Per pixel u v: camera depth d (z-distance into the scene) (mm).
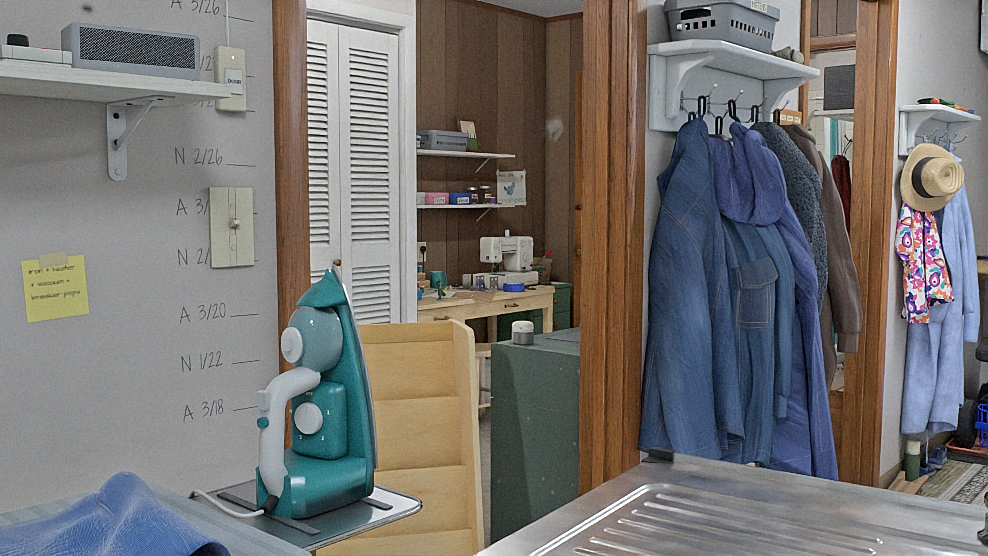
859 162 3496
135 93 1016
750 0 2049
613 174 2058
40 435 1079
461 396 2443
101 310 1128
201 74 1214
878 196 3456
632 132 2029
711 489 1162
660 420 2086
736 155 2096
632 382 2091
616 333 2083
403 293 4101
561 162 5759
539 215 5838
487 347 4776
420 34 4929
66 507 1017
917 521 1043
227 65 1226
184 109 1198
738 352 2082
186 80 1017
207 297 1243
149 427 1188
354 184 3869
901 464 3856
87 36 987
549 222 5859
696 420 1987
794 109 2742
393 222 4051
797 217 2253
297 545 954
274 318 1331
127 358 1159
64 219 1086
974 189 4568
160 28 1164
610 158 2060
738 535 1014
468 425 2366
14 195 1039
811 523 1055
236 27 1251
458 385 2478
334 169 3775
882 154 3435
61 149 1077
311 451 1093
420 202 4844
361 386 1102
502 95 5483
